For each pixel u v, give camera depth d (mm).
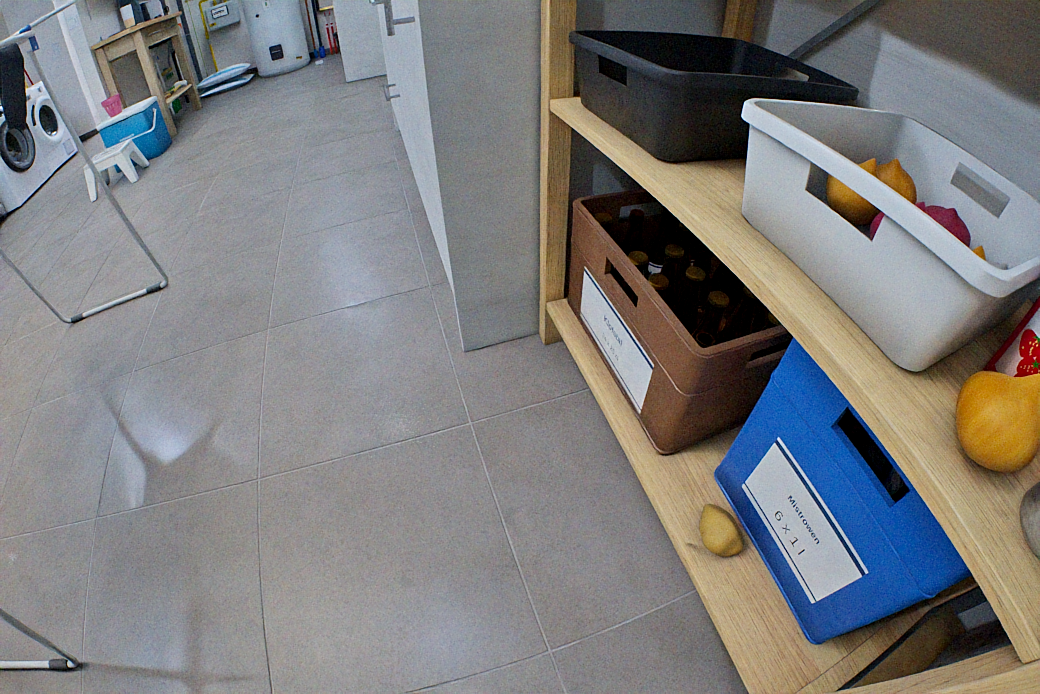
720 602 545
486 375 985
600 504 786
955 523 197
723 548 559
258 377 978
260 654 582
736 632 515
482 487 809
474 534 749
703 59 619
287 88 2962
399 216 1442
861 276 279
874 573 375
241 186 1711
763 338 551
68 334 1097
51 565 606
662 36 578
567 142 700
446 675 590
